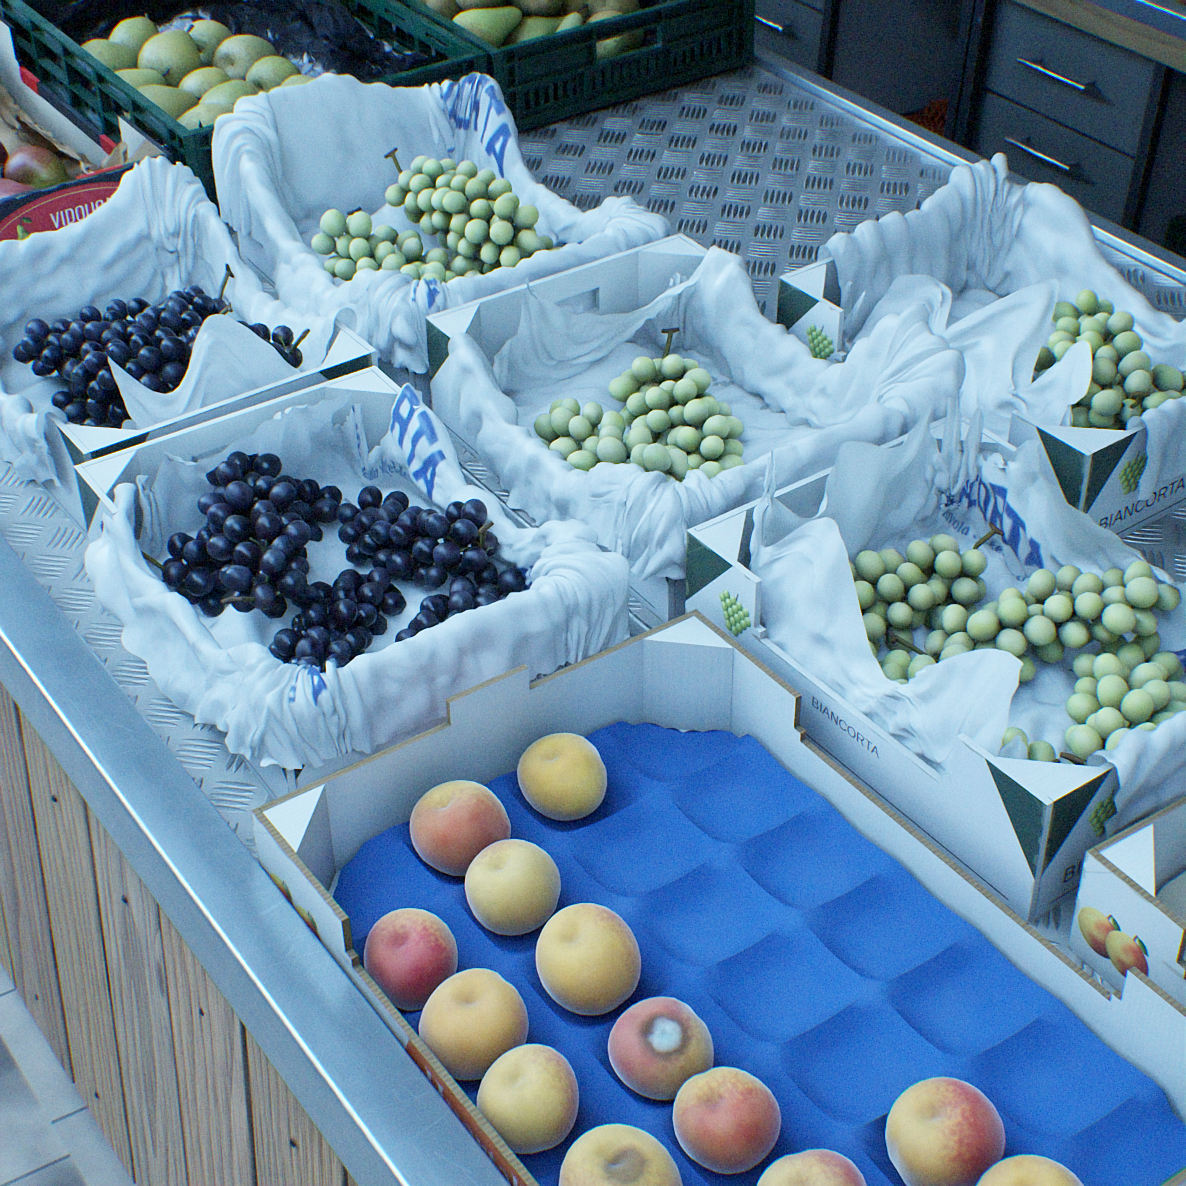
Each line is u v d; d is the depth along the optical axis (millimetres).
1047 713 1565
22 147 2351
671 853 1499
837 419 1852
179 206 2102
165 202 2102
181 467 1729
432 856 1451
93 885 1690
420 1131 1245
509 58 2416
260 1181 1528
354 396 1835
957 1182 1223
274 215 2093
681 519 1616
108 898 1660
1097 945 1363
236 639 1671
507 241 2020
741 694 1571
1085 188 3672
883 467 1651
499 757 1535
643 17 2499
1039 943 1356
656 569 1633
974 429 1667
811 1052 1340
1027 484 1633
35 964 1982
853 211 2298
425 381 1950
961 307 2041
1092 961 1375
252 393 1827
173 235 2109
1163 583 1578
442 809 1455
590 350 1934
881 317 1954
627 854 1499
